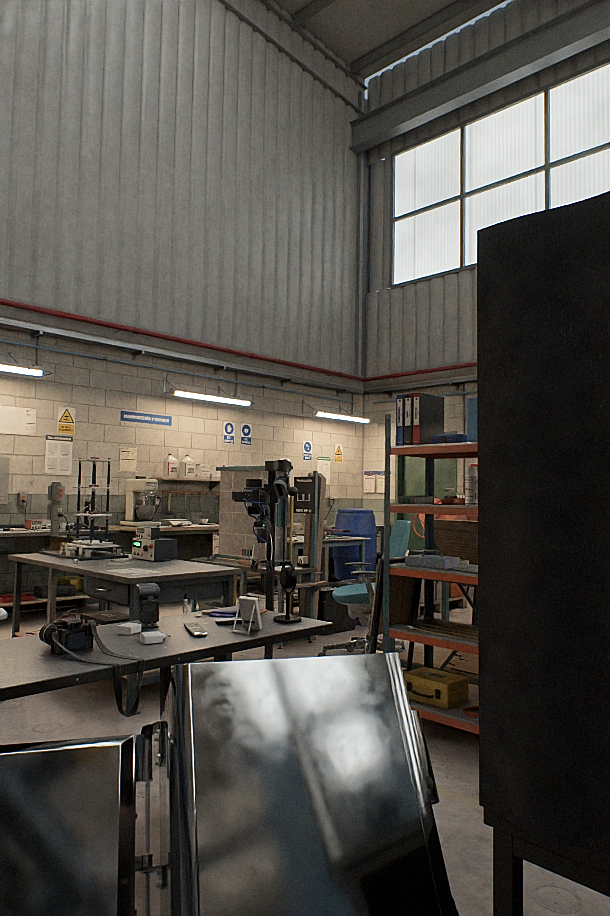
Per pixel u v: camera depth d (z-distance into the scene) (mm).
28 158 6975
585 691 877
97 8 7607
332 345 10389
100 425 7406
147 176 8018
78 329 7254
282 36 9770
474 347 9451
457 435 3439
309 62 10163
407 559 3644
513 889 958
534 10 9086
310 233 10060
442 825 2483
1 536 5921
